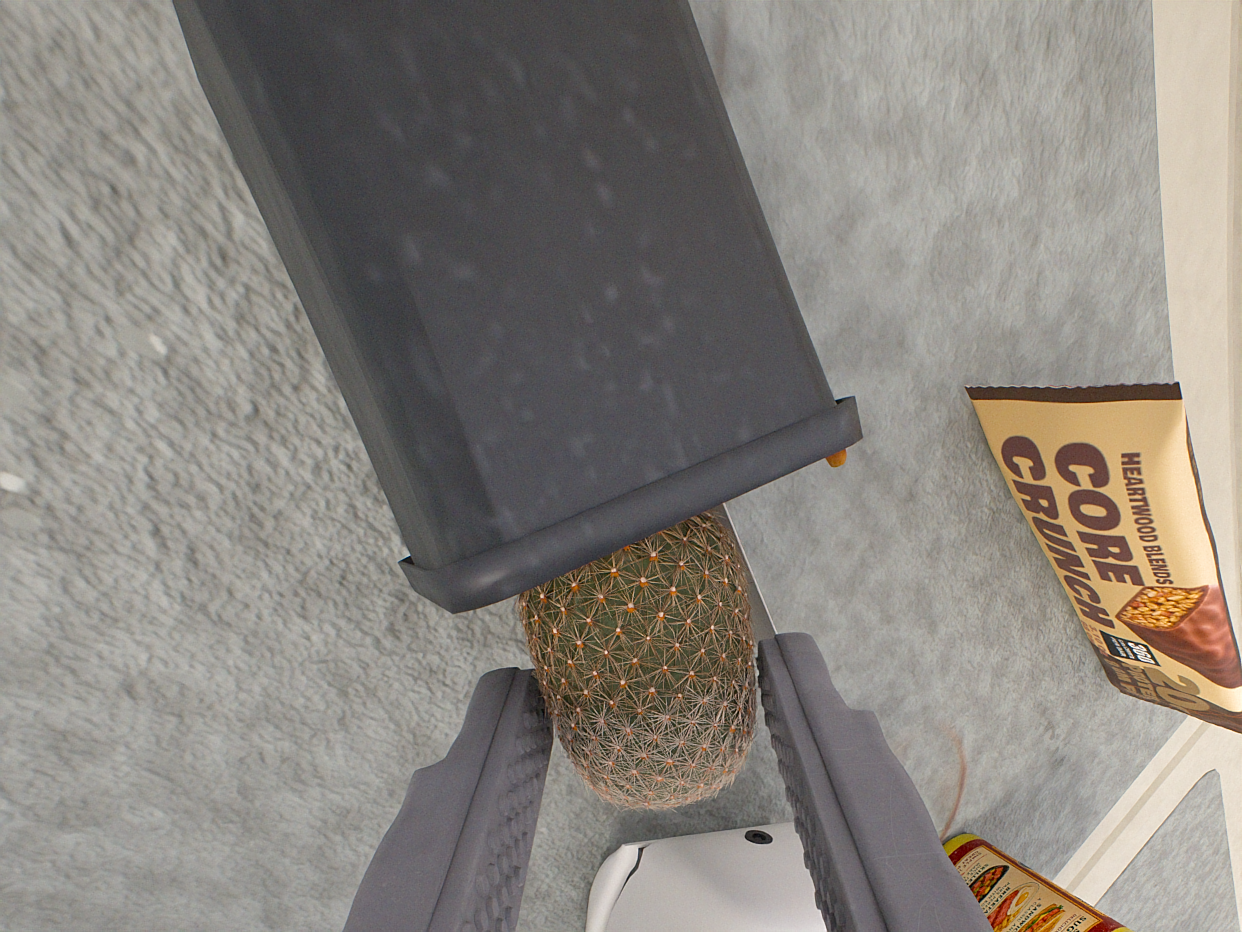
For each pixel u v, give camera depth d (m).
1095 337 0.213
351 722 0.144
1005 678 0.267
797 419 0.097
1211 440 0.273
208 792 0.136
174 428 0.111
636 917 0.176
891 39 0.145
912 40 0.147
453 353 0.077
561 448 0.084
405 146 0.072
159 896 0.140
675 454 0.090
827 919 0.087
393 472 0.094
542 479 0.083
